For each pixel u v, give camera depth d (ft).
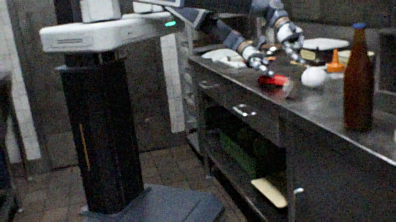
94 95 4.940
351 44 5.540
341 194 3.225
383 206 2.719
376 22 5.098
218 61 6.670
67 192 8.198
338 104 3.746
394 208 2.608
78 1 4.662
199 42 8.988
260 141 6.793
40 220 7.210
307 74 4.260
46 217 7.295
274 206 5.502
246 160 6.418
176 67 9.532
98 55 4.939
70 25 4.232
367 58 2.896
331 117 3.418
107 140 5.145
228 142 7.171
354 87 2.938
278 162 6.305
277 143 4.266
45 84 8.828
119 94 5.331
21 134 8.662
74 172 9.146
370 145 2.774
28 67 8.675
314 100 3.951
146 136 9.796
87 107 4.949
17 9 8.267
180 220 5.214
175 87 9.661
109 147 5.182
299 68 5.475
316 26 6.323
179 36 9.350
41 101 8.903
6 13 8.229
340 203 3.263
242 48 4.596
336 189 3.288
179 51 8.985
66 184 8.572
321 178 3.499
